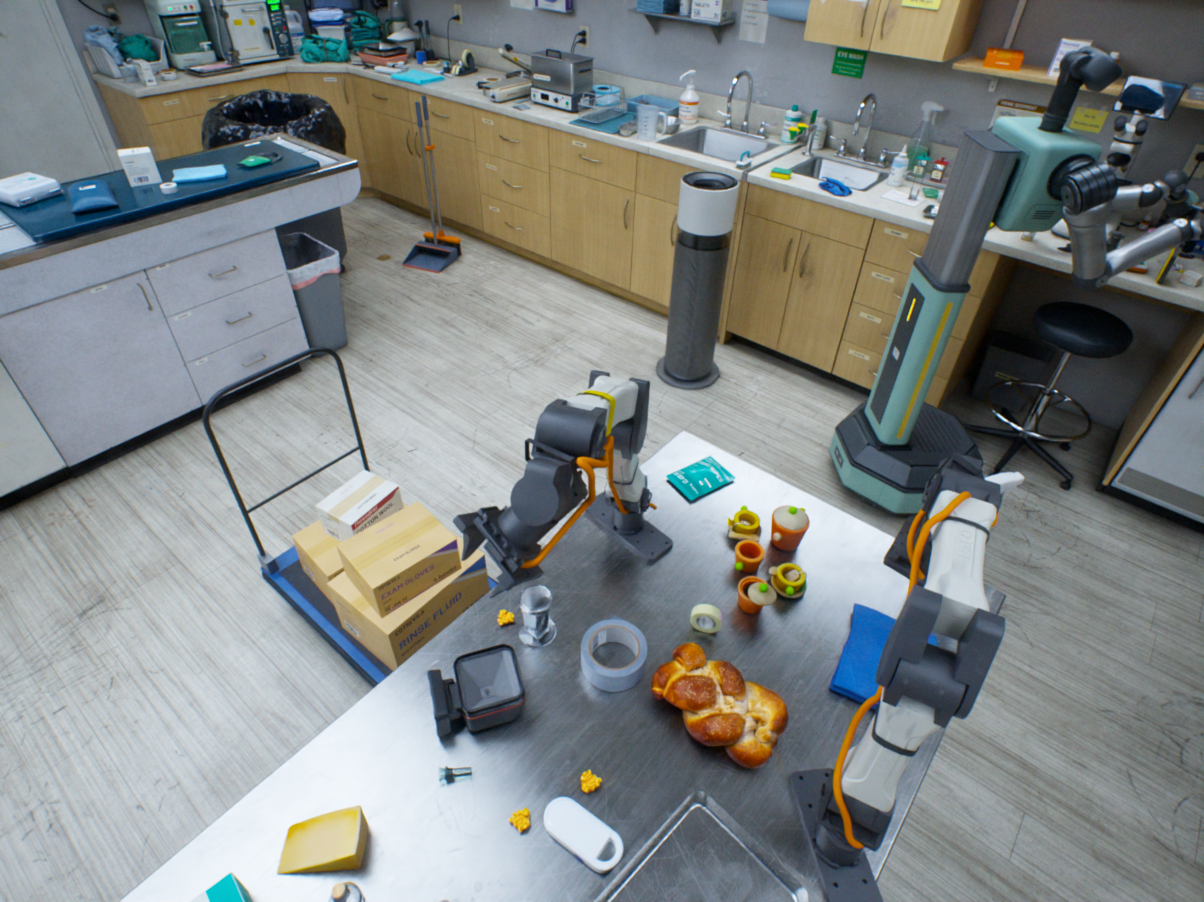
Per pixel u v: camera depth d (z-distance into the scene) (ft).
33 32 13.149
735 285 11.210
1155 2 7.925
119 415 9.001
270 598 7.635
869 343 10.165
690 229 9.424
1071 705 6.871
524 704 3.616
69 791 6.005
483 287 13.399
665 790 3.293
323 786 3.266
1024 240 8.398
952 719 6.726
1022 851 5.821
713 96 11.948
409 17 15.878
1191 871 5.728
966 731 6.634
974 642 2.256
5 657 6.993
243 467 9.273
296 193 9.545
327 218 12.631
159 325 8.912
